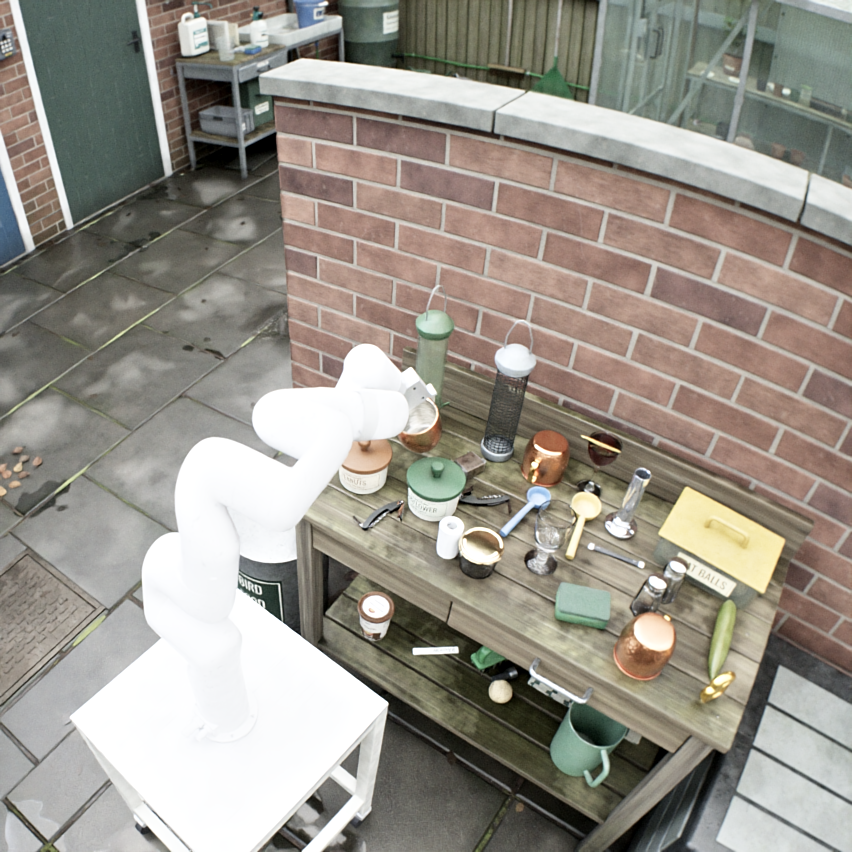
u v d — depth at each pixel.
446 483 1.354
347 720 1.268
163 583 1.044
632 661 1.086
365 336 1.787
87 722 1.327
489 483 1.454
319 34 4.557
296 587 2.011
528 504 1.370
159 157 4.798
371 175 1.464
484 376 1.522
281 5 4.927
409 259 1.541
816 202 0.862
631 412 1.380
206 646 1.061
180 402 3.071
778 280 1.000
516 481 1.448
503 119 1.159
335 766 1.244
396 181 1.435
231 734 1.270
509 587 1.271
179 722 1.307
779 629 1.395
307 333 1.928
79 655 2.249
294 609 2.090
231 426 2.921
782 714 1.208
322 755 1.229
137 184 4.766
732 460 1.267
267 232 4.096
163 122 4.651
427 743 1.911
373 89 1.297
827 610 1.271
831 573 1.220
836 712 1.180
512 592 1.263
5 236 4.166
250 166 4.808
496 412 1.469
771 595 1.168
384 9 5.023
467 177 1.313
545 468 1.388
